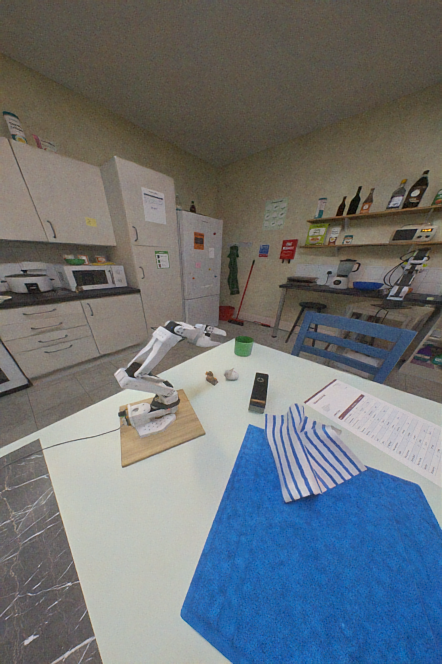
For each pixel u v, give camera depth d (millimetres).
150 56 1156
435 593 235
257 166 2218
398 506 318
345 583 241
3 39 1079
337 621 216
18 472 361
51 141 1338
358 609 223
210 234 2062
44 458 387
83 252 1812
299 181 2008
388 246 1752
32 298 1284
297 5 914
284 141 1959
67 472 363
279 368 725
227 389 603
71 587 237
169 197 1644
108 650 199
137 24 999
